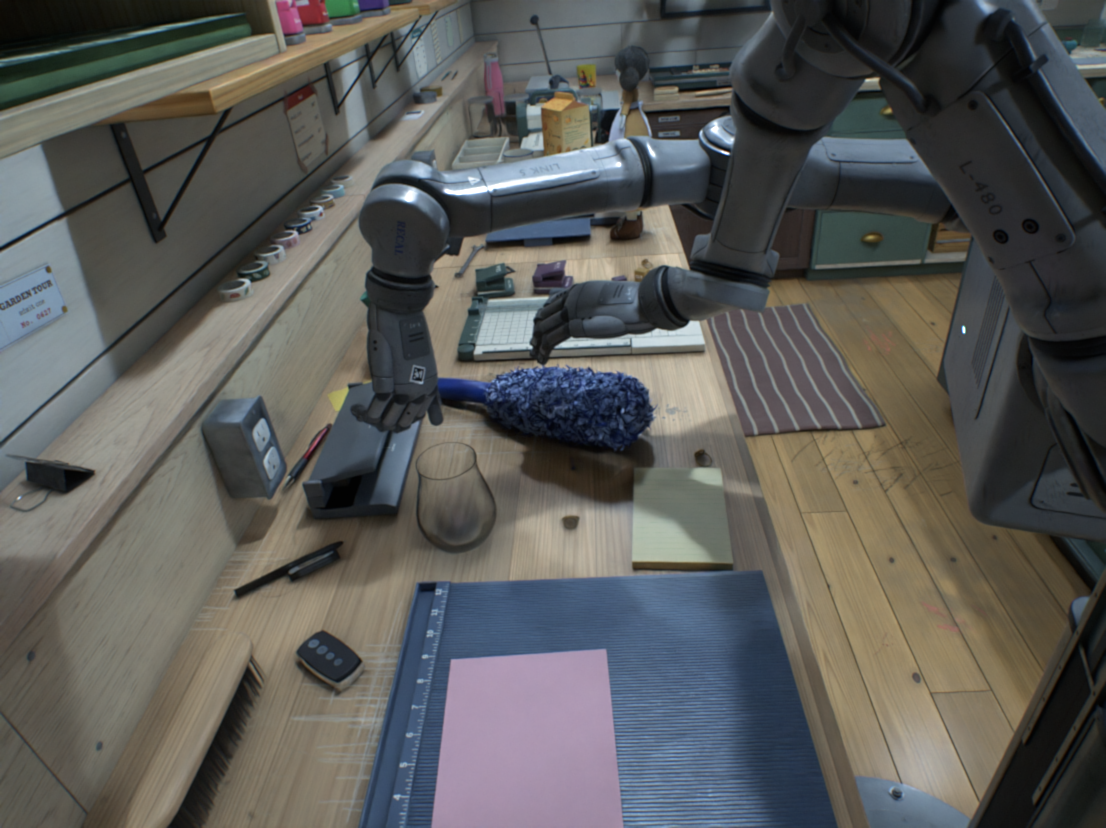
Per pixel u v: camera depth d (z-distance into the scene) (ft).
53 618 1.731
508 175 2.157
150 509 2.136
